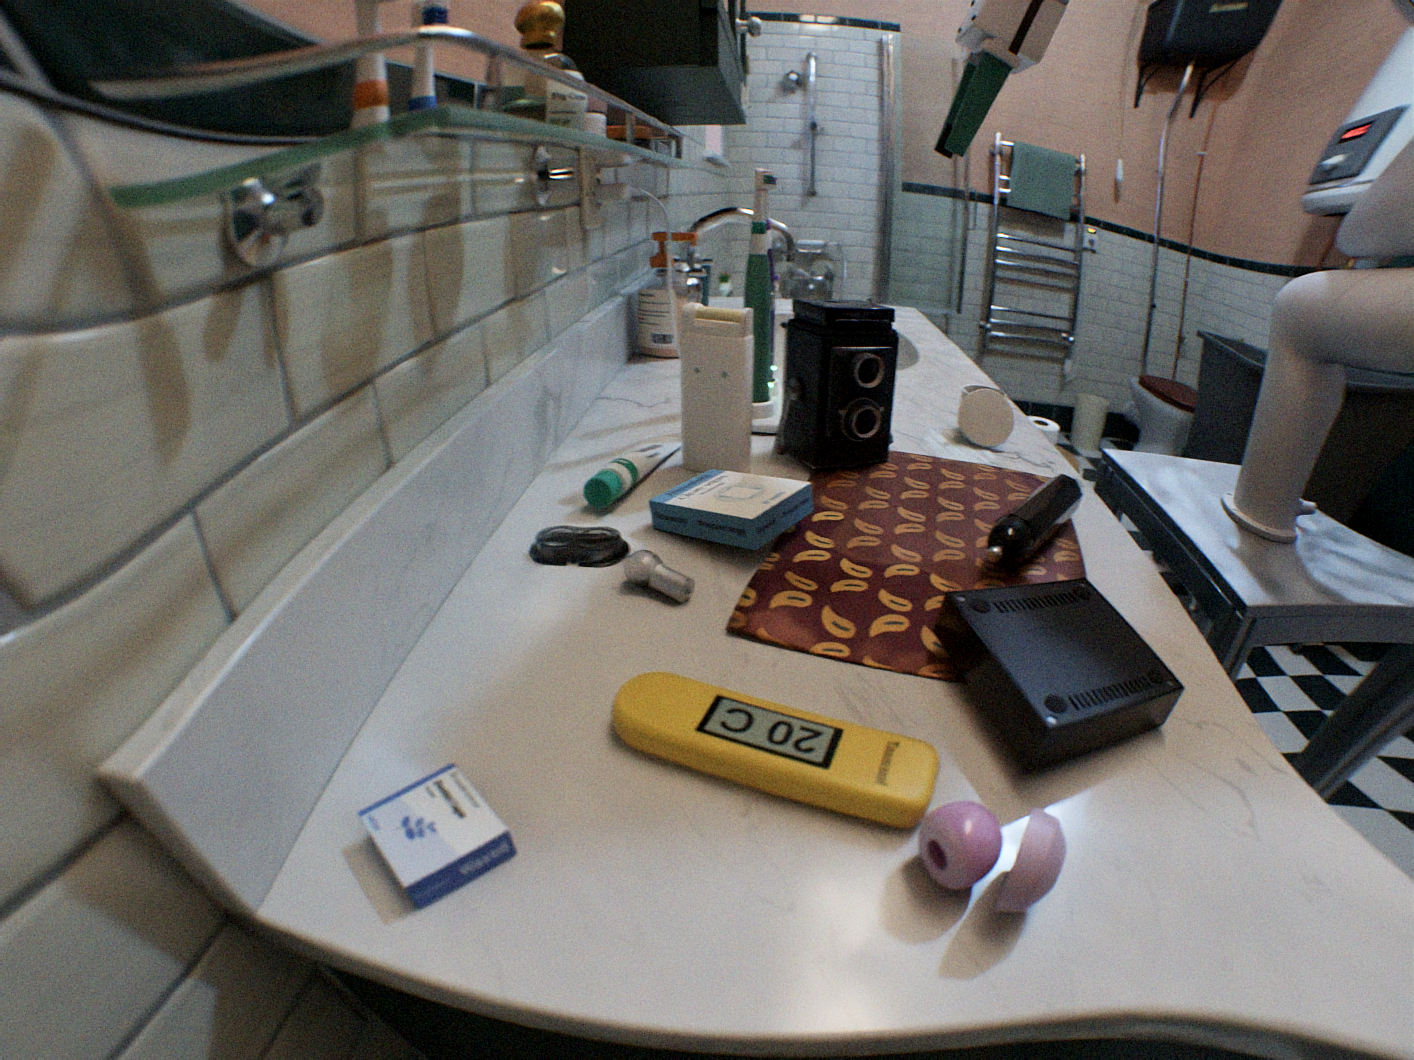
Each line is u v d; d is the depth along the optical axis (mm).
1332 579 498
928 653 347
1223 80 2119
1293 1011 157
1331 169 1544
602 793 268
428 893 208
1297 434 525
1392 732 544
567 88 289
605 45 541
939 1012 171
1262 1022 155
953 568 422
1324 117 1878
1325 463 1288
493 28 388
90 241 138
